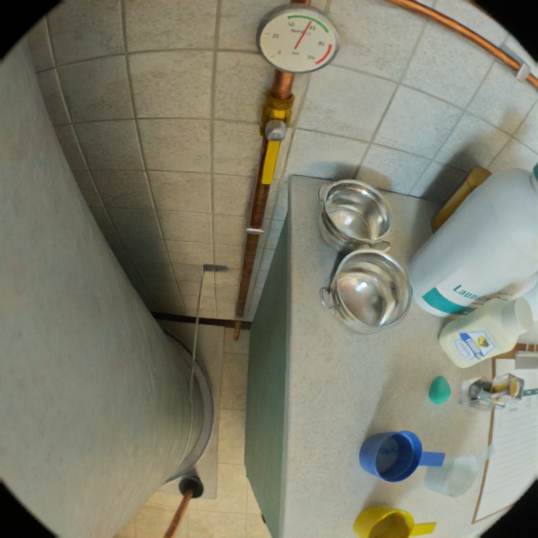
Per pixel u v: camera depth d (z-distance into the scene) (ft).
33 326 0.299
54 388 0.330
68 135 1.231
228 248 2.270
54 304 0.370
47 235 0.371
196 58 0.948
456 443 1.035
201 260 2.453
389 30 0.775
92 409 0.452
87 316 0.500
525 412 1.099
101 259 0.699
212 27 0.824
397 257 1.407
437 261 1.112
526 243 0.709
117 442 0.556
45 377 0.310
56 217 0.414
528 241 0.702
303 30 0.584
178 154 1.434
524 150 1.113
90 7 0.629
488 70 0.794
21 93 0.266
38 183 0.344
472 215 0.898
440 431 1.060
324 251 1.363
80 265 0.511
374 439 0.960
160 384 1.110
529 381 1.185
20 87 0.259
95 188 1.639
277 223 1.967
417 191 1.588
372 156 1.394
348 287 1.276
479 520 0.816
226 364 3.933
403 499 0.912
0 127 0.215
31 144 0.320
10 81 0.220
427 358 1.205
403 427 1.061
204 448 2.990
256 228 1.696
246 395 3.789
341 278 1.286
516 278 0.869
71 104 1.058
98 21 0.703
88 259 0.568
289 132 1.304
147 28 0.790
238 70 1.010
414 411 1.095
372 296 1.273
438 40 0.753
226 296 3.134
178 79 1.034
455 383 1.165
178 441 1.485
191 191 1.699
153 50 0.893
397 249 1.428
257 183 1.383
